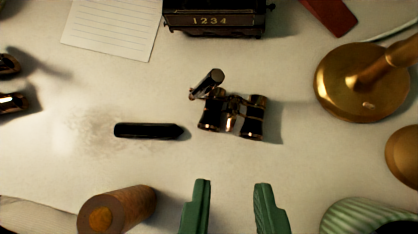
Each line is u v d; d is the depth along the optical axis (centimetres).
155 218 35.3
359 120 33.8
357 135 34.8
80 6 41.6
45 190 37.3
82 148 37.9
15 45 41.5
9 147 38.8
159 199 35.6
